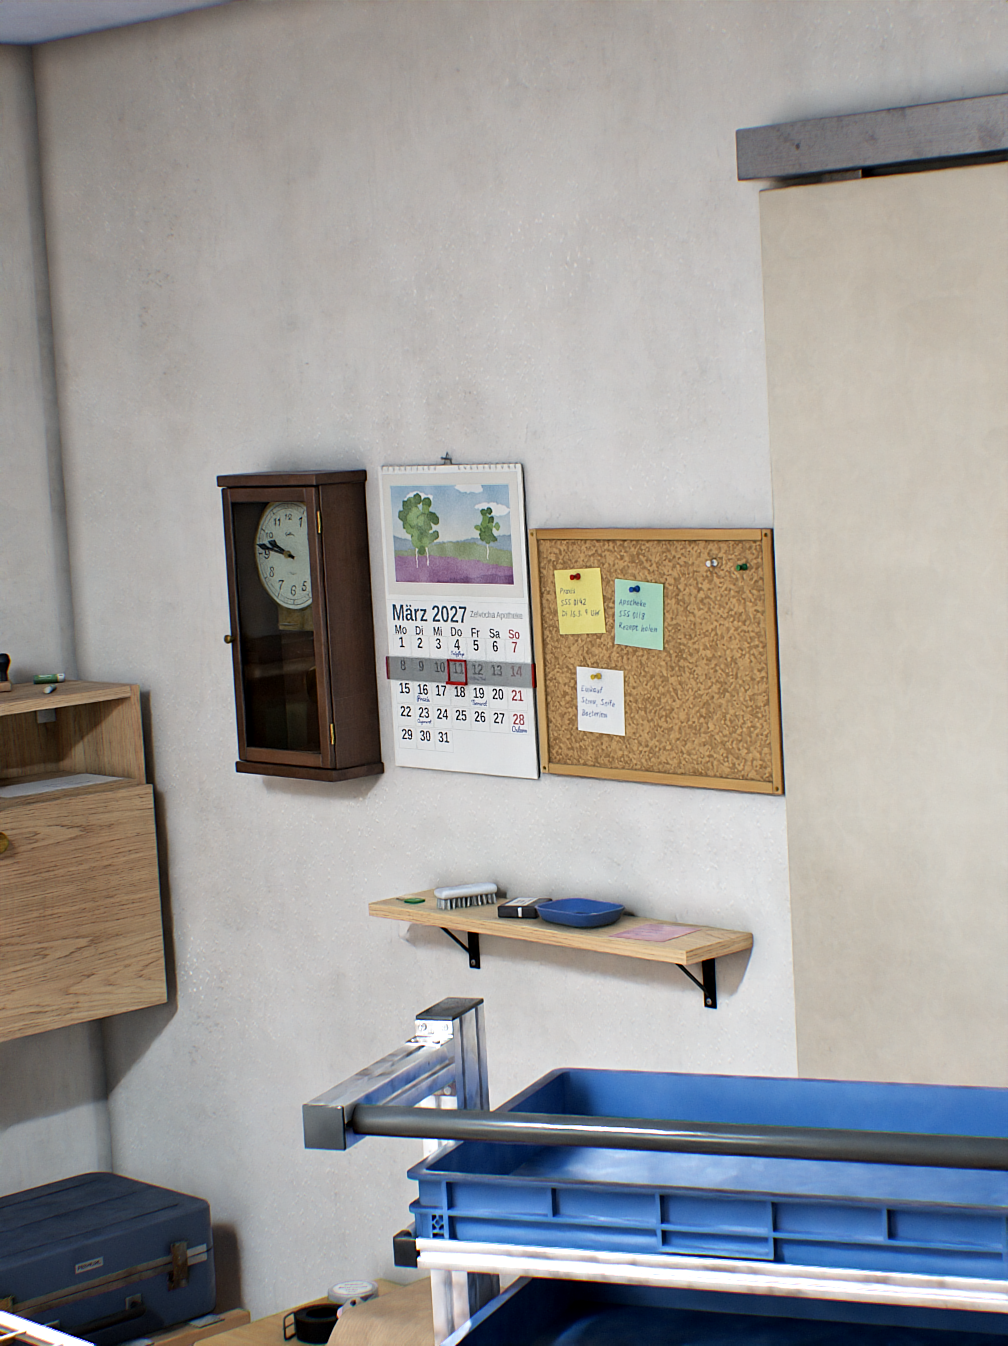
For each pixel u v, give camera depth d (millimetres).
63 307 4619
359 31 4017
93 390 4585
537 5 3755
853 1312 2843
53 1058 4707
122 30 4419
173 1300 4347
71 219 4575
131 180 4446
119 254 4491
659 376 3670
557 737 3869
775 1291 2447
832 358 3390
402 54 3958
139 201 4438
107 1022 4762
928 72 3304
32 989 4366
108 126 4474
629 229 3680
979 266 3219
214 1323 4374
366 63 4014
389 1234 4277
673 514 3680
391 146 3996
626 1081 2906
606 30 3669
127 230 4469
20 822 4338
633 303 3689
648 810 3775
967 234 3226
